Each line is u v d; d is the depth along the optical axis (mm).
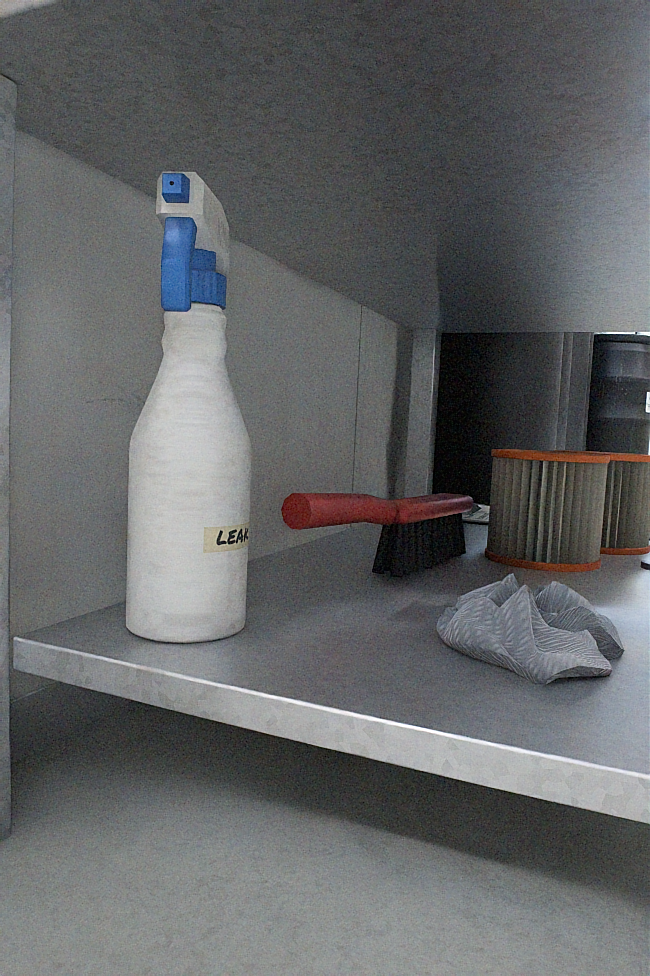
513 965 315
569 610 399
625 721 307
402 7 281
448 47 310
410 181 484
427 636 424
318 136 415
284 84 352
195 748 518
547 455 640
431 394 1193
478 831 425
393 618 462
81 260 508
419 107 371
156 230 585
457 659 384
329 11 286
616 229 569
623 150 411
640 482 756
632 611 507
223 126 406
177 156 456
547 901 361
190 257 359
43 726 505
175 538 382
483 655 374
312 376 901
